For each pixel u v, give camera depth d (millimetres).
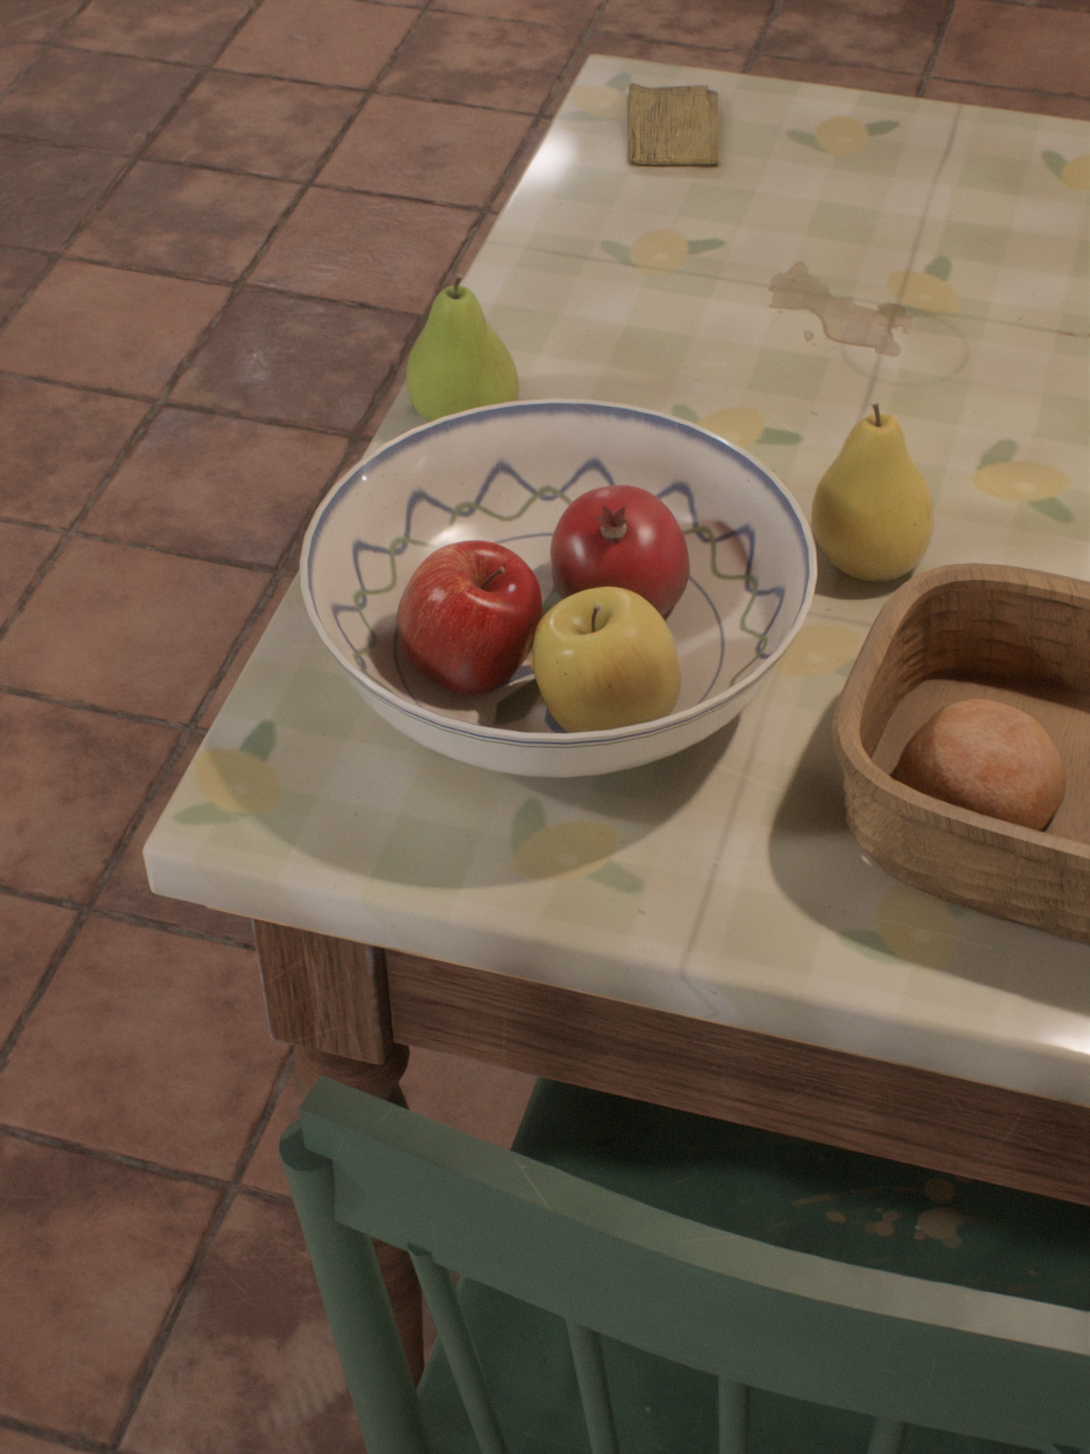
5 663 2369
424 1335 1811
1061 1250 1339
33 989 2064
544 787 1177
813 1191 1370
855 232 1541
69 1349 1806
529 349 1450
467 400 1345
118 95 3191
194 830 1158
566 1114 1412
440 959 1147
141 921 2123
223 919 2119
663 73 1695
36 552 2494
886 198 1571
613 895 1125
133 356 2751
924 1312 838
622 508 1191
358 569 1233
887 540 1250
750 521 1239
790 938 1104
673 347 1450
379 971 1227
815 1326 856
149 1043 2018
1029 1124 1168
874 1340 852
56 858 2176
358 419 2659
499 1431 1125
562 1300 914
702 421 1395
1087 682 1210
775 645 1181
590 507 1212
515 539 1281
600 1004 1202
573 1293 906
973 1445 1253
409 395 1369
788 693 1225
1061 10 3344
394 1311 1499
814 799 1169
